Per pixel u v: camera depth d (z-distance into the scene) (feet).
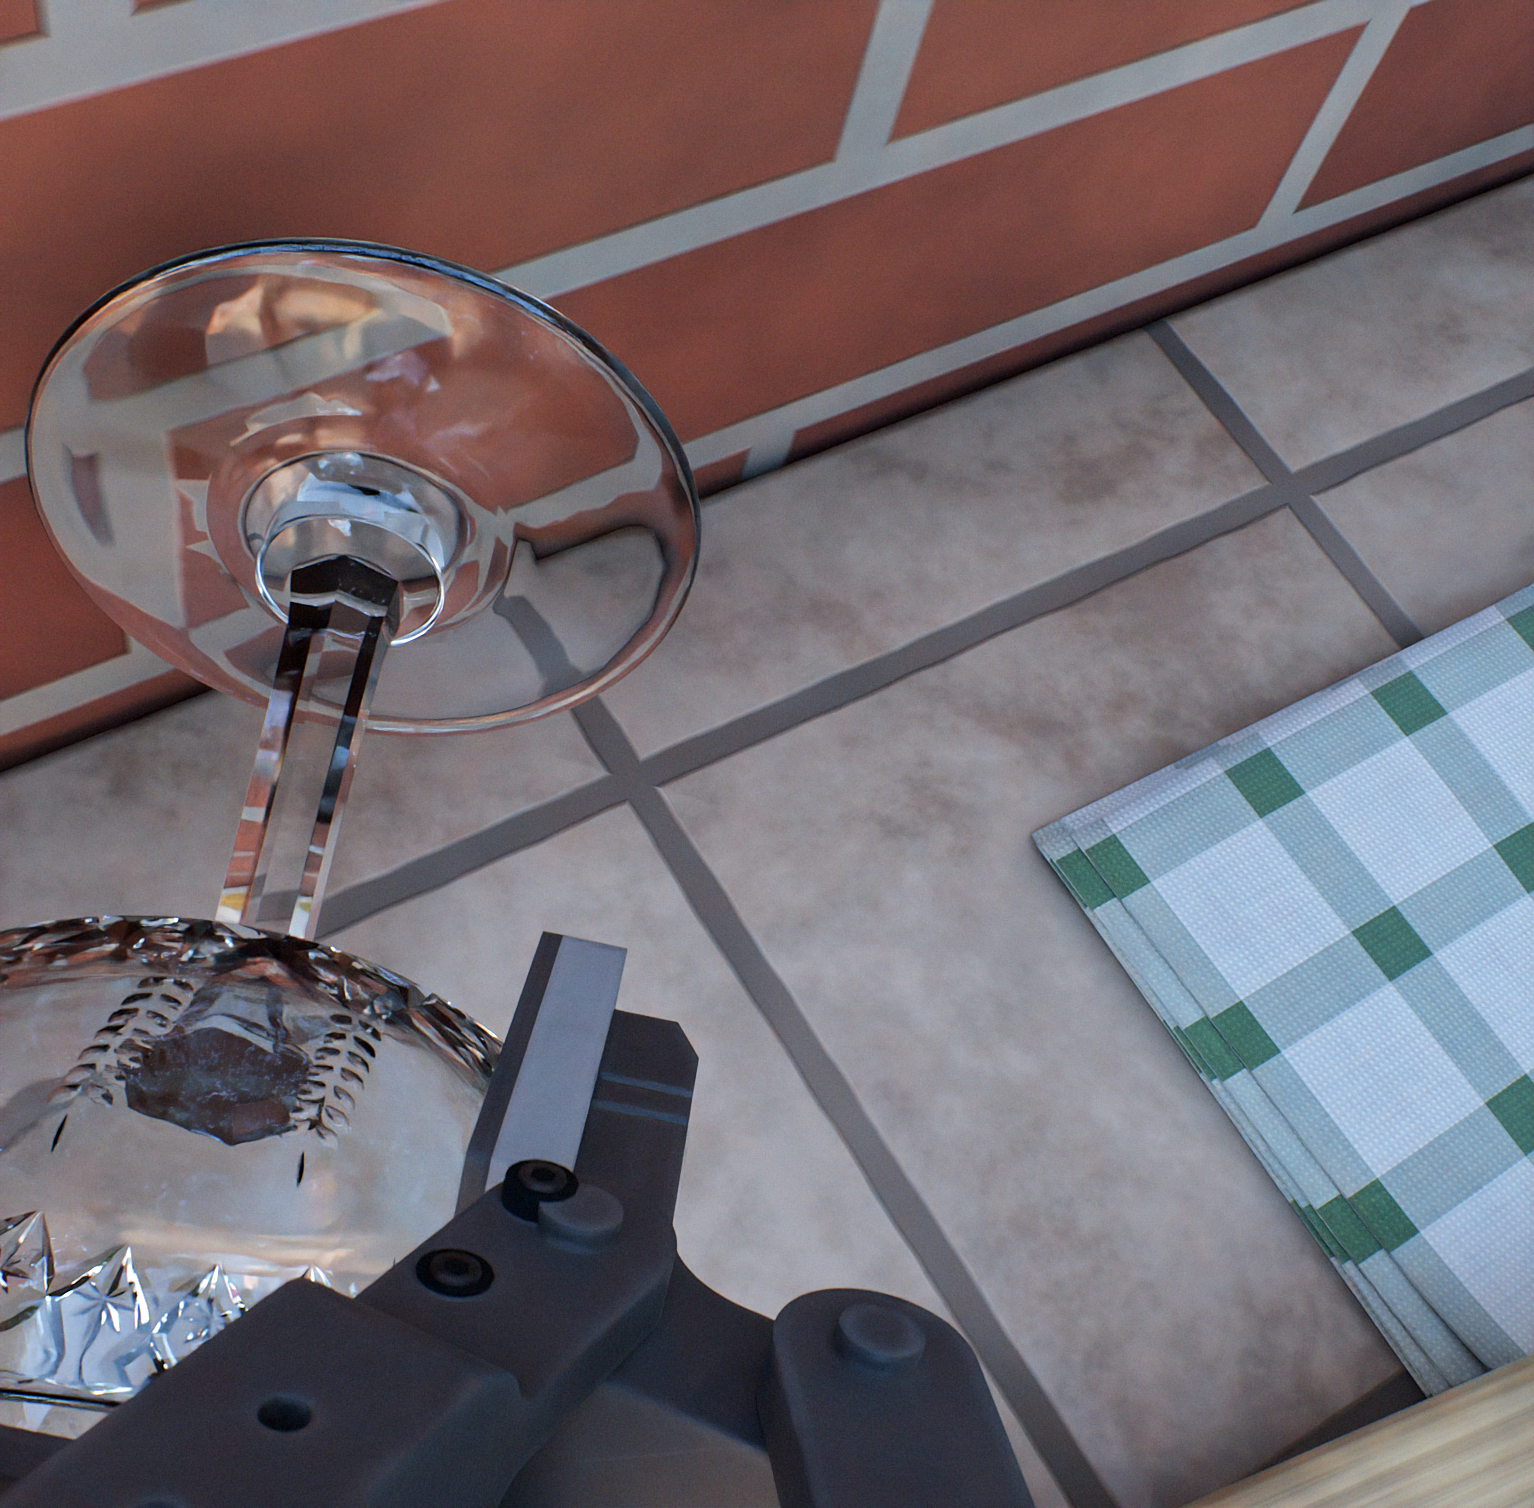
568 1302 0.397
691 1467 0.401
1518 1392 0.998
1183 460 1.403
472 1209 0.418
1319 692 1.327
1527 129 1.557
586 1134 0.485
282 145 0.886
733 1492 0.399
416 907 1.154
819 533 1.322
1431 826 1.269
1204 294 1.495
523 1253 0.408
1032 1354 1.098
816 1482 0.364
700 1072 1.138
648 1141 0.488
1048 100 1.175
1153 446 1.404
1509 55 1.439
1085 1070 1.180
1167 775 1.269
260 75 0.847
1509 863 1.270
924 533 1.336
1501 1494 0.973
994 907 1.218
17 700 1.122
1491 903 1.254
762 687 1.261
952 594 1.318
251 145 0.877
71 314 0.902
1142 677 1.314
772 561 1.305
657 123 1.007
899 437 1.370
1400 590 1.384
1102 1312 1.115
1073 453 1.389
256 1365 0.336
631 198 1.045
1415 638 1.367
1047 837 1.241
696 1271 1.087
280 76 0.853
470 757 1.204
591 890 1.178
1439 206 1.588
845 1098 1.146
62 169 0.832
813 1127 1.135
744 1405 0.406
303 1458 0.319
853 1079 1.152
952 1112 1.154
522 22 0.902
